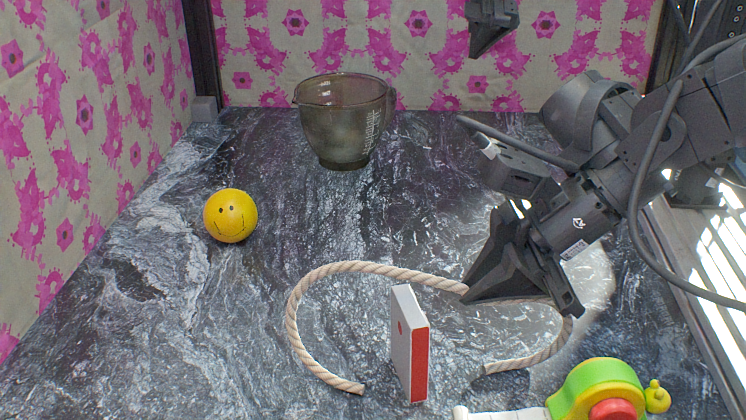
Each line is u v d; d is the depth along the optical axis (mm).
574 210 551
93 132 872
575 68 1192
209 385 667
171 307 773
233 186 1018
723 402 637
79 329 743
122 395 658
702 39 772
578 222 551
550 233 560
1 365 697
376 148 1123
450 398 647
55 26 777
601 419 574
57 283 799
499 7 707
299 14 1189
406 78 1231
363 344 714
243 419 630
